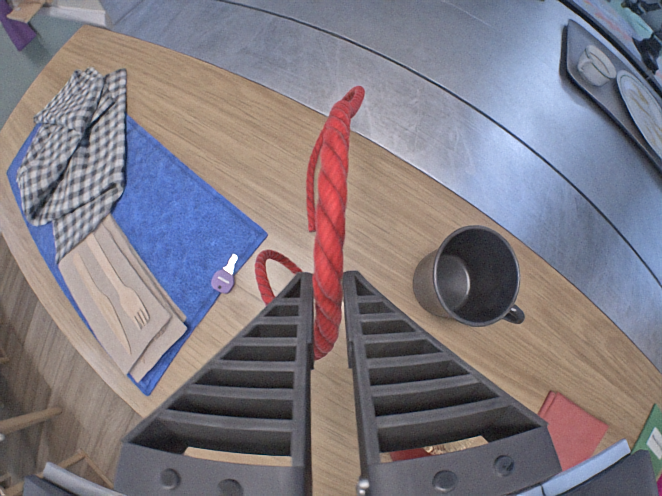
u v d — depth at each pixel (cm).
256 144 36.1
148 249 32.7
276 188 35.2
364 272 34.0
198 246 33.1
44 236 31.9
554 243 35.9
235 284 33.1
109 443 104.2
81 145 33.6
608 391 32.6
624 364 33.5
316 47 39.3
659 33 62.7
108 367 30.1
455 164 36.9
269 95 37.5
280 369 6.8
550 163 38.4
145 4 41.3
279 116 36.9
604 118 41.8
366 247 34.5
